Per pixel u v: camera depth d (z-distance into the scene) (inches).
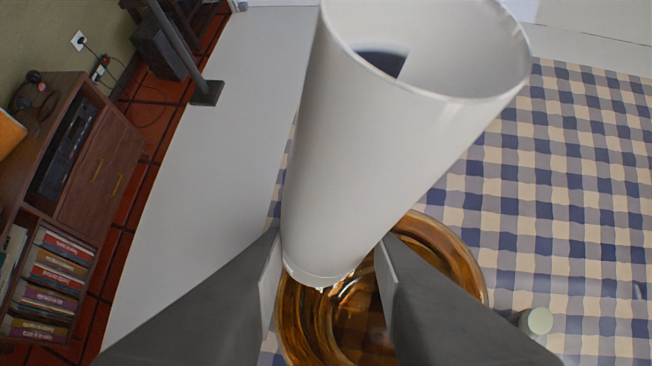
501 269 20.51
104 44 75.64
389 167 2.99
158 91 81.84
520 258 20.63
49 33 60.32
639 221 20.04
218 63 31.23
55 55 63.10
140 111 80.07
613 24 25.48
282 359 20.16
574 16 26.30
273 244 5.94
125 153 64.95
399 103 2.34
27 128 49.03
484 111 2.41
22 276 46.03
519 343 3.09
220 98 29.38
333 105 2.72
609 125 23.32
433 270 4.84
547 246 20.64
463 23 3.27
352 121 2.69
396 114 2.43
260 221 24.23
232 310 3.82
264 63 30.32
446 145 2.74
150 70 85.71
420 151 2.77
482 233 21.70
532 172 22.83
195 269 23.40
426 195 23.31
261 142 26.90
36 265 47.92
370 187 3.33
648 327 17.22
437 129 2.51
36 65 59.15
